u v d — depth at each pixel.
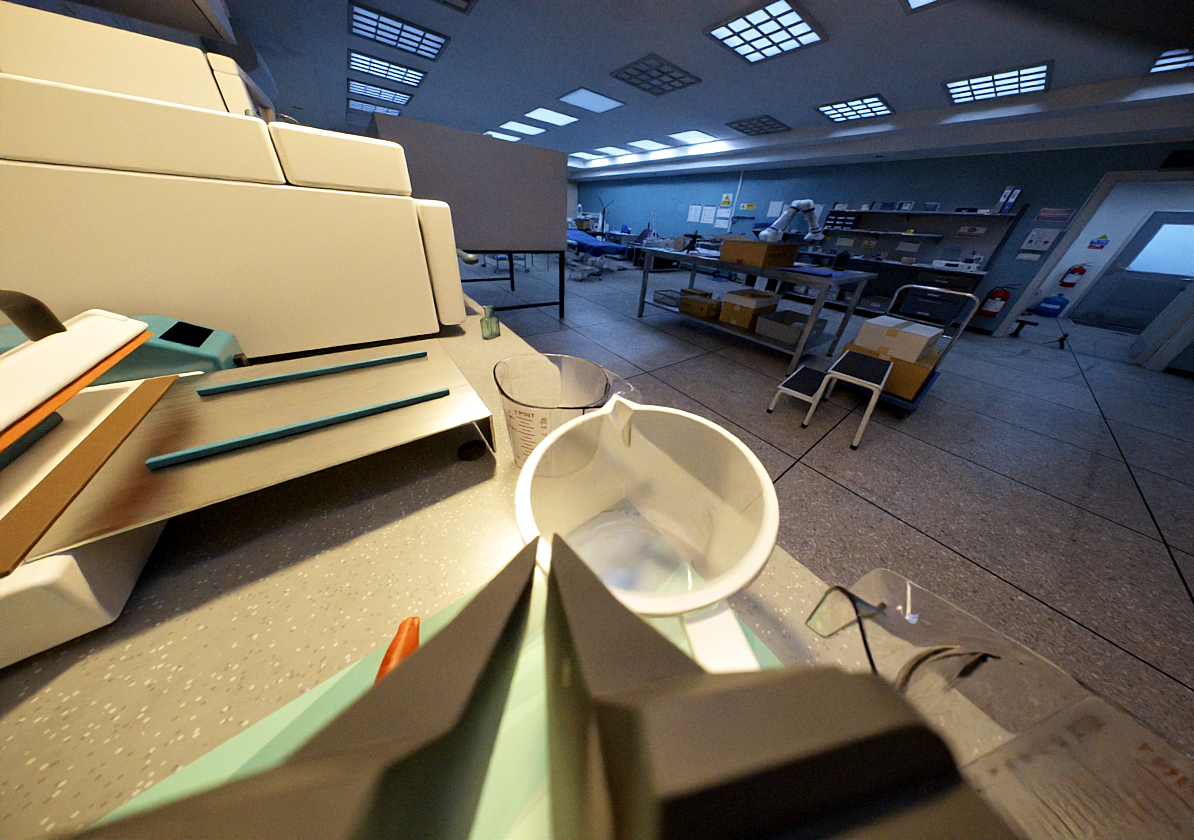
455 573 0.203
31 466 0.193
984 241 3.469
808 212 3.857
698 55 2.516
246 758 0.129
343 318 0.455
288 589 0.188
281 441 0.225
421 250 0.479
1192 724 0.670
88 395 0.260
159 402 0.255
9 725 0.134
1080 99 2.501
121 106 0.289
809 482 1.241
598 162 7.259
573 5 2.042
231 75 0.576
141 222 0.320
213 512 0.229
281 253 0.390
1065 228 3.077
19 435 0.157
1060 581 0.942
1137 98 2.326
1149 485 1.380
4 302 0.187
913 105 3.102
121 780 0.124
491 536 0.228
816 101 3.194
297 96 3.375
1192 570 1.010
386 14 2.291
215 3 0.668
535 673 0.160
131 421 0.232
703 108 3.634
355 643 0.167
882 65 2.442
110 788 0.122
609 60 2.711
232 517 0.226
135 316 0.316
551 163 2.316
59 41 0.475
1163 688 0.723
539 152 2.235
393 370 0.332
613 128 4.729
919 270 3.445
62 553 0.151
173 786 0.122
